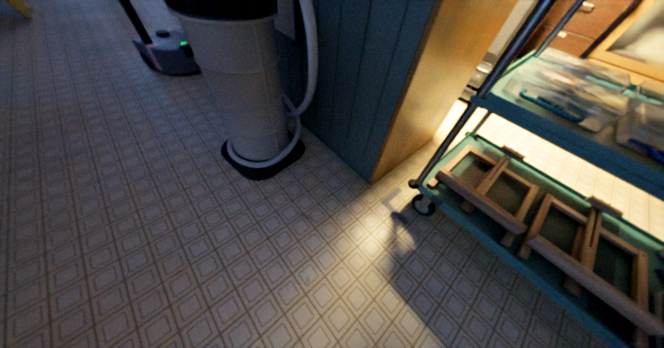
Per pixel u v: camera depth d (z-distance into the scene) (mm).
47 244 625
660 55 1433
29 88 1060
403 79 541
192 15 468
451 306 644
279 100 727
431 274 698
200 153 917
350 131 827
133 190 769
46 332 506
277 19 774
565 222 693
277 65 660
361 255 712
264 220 753
